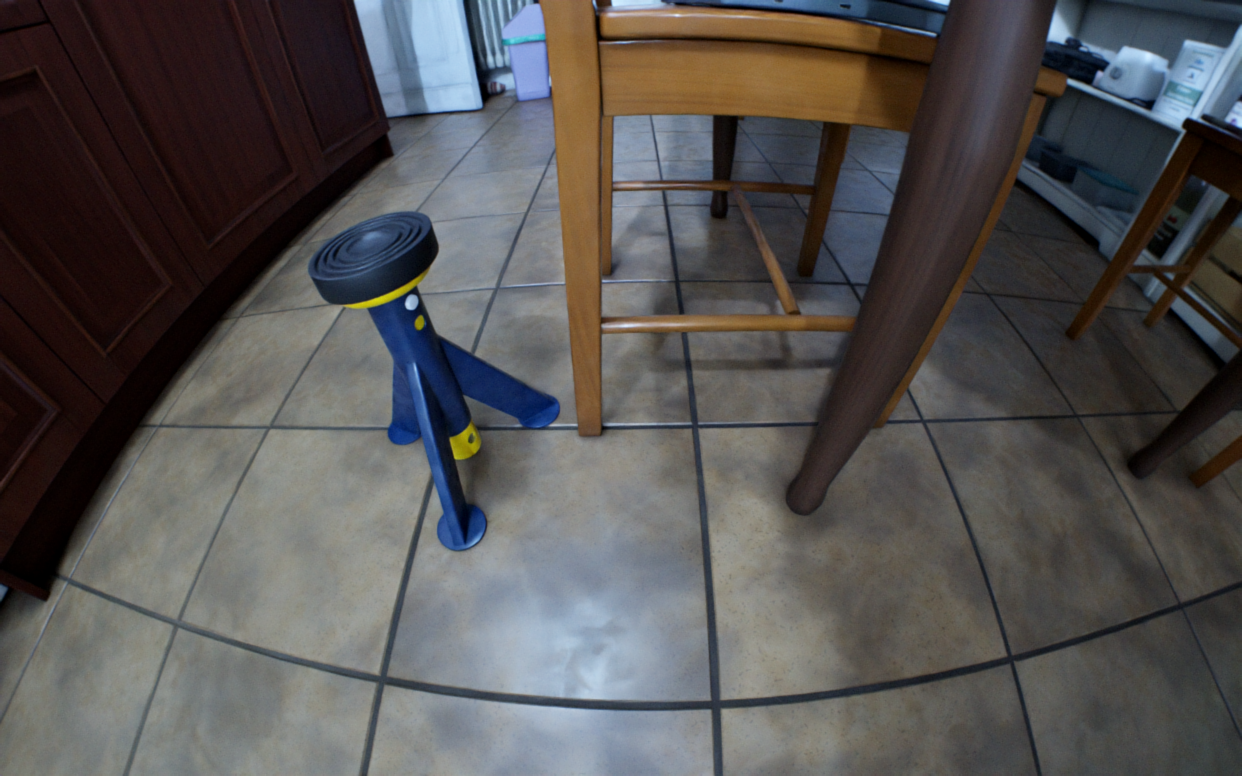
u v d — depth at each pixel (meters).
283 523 0.501
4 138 0.305
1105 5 0.751
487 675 0.385
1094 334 0.650
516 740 0.344
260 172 0.873
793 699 0.353
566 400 0.613
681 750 0.332
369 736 0.342
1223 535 0.348
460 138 1.580
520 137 1.491
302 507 0.517
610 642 0.403
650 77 0.261
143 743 0.299
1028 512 0.438
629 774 0.321
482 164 1.311
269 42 0.791
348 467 0.557
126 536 0.482
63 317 0.446
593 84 0.262
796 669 0.370
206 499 0.527
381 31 1.718
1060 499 0.441
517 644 0.405
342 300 0.313
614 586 0.442
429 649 0.402
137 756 0.288
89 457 0.532
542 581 0.449
